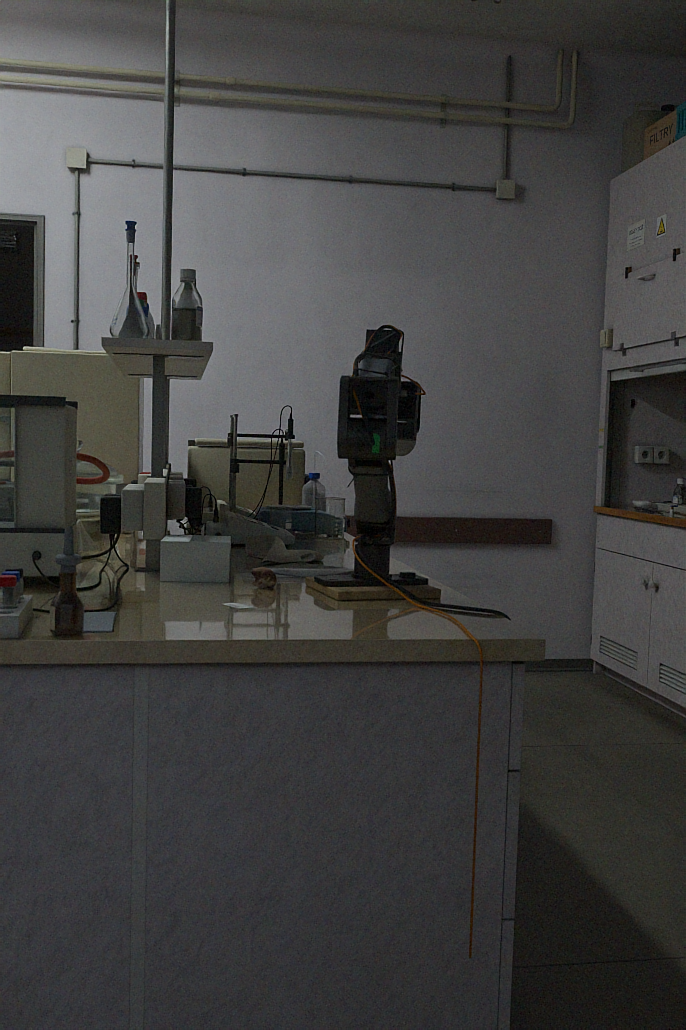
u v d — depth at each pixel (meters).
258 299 4.561
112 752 1.292
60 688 1.275
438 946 1.385
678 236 4.082
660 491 4.863
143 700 1.293
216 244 4.513
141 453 3.305
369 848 1.358
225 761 1.317
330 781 1.342
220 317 4.540
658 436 4.840
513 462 4.814
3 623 1.253
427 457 4.744
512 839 1.392
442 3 4.209
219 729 1.312
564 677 4.795
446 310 4.705
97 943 1.308
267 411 4.607
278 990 1.352
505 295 4.745
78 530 2.187
